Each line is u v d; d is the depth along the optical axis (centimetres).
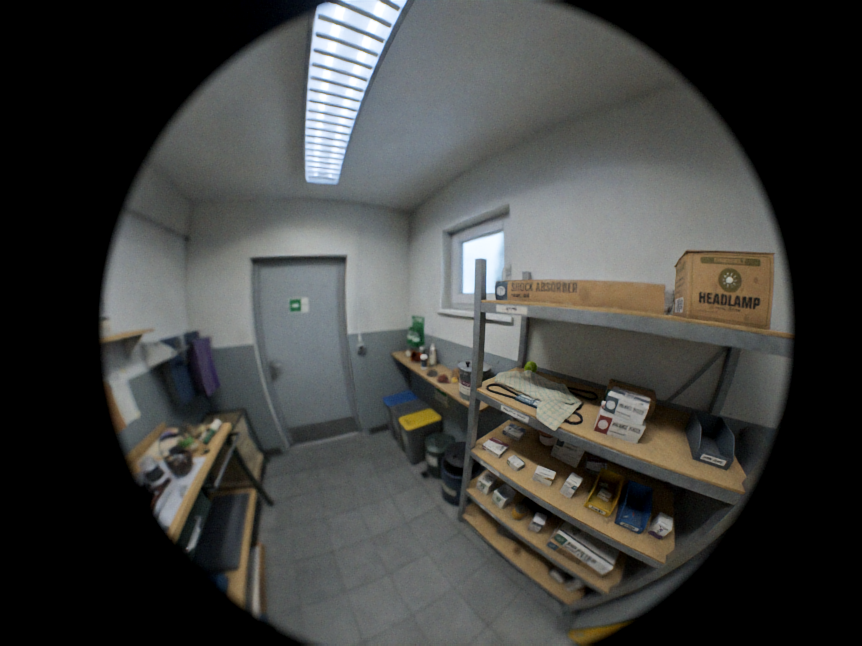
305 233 129.1
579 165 54.0
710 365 24.4
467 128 68.3
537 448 75.2
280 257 124.4
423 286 178.3
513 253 96.2
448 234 151.5
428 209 161.0
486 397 69.3
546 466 62.5
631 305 32.0
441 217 145.6
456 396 108.5
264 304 123.2
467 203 119.0
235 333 100.1
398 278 196.9
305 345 154.4
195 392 58.4
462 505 89.3
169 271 42.3
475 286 69.2
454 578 50.4
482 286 67.6
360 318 177.8
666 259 36.5
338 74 25.3
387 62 25.7
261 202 93.8
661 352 41.6
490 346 117.4
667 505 21.2
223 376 92.3
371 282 179.3
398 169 108.3
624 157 36.6
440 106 52.6
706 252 15.1
